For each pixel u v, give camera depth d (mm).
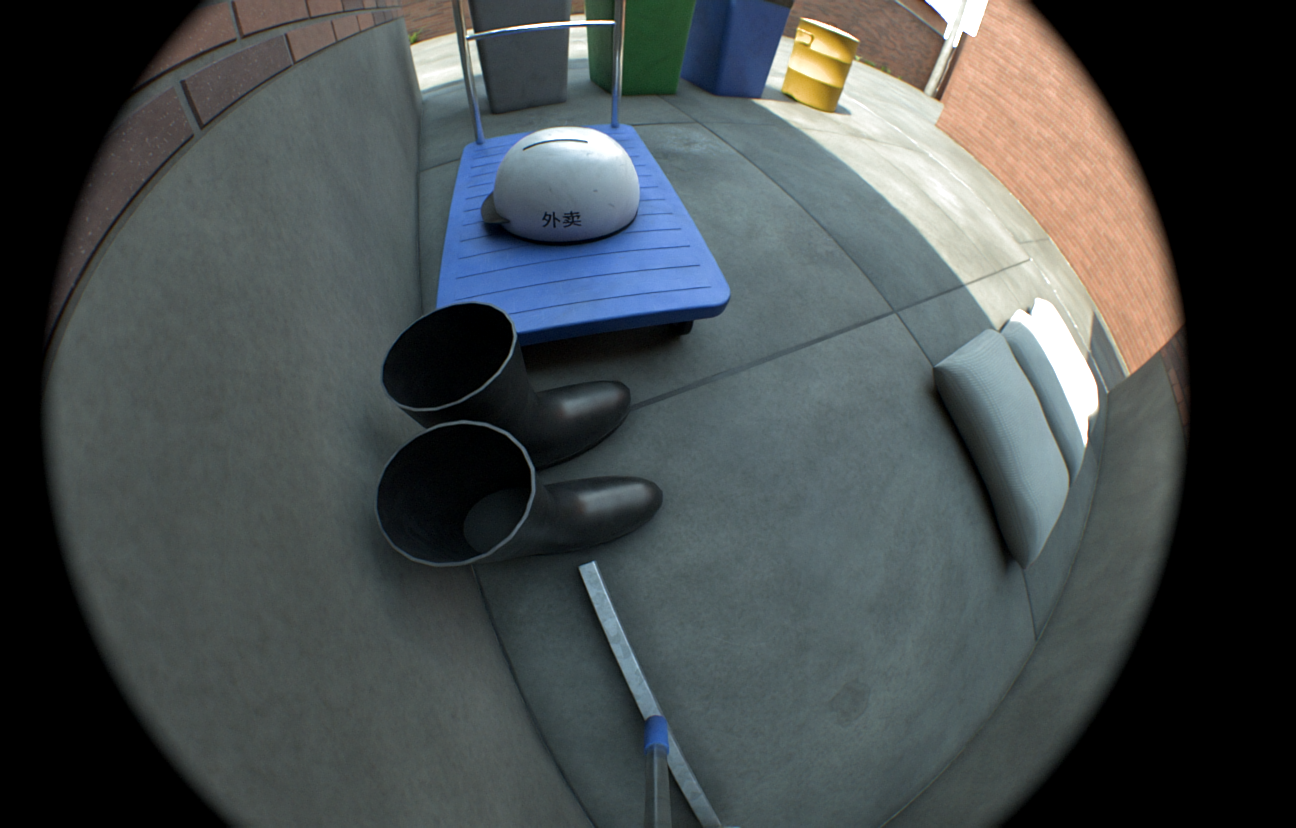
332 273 312
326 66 261
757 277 773
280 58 147
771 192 958
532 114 1184
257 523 133
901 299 791
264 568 124
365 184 452
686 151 1043
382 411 378
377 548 263
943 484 560
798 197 963
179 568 65
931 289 832
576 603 477
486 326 357
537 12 821
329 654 142
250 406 154
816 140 1250
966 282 890
